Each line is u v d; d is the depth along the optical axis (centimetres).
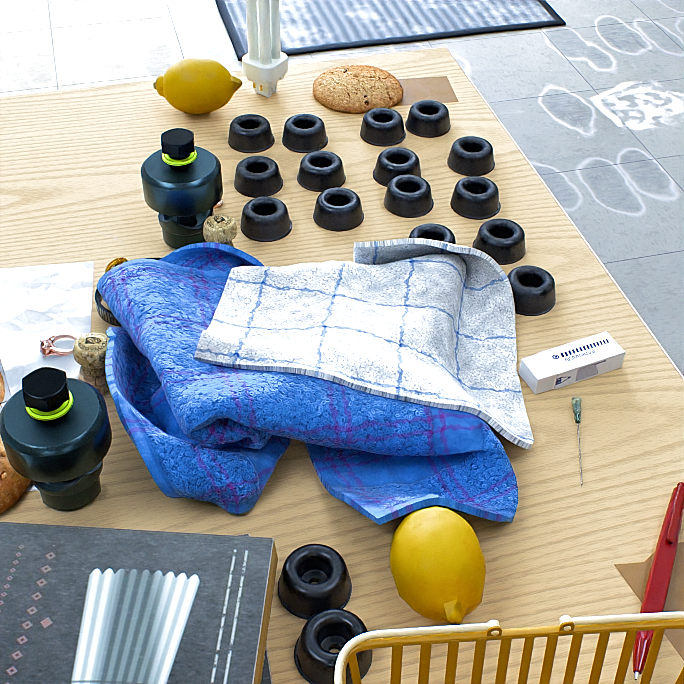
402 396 58.3
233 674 45.4
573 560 55.2
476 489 57.7
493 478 57.7
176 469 55.4
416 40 255.0
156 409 62.0
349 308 65.3
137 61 245.7
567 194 206.9
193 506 57.6
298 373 58.4
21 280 72.0
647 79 242.6
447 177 82.3
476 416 58.8
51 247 74.9
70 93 91.4
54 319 69.0
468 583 49.6
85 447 53.0
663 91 238.5
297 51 249.0
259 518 57.0
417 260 69.9
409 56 97.5
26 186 80.6
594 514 57.5
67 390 52.3
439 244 69.4
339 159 80.9
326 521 56.9
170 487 55.7
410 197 77.3
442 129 86.7
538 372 64.0
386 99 89.6
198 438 55.7
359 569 54.6
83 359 61.4
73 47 250.5
